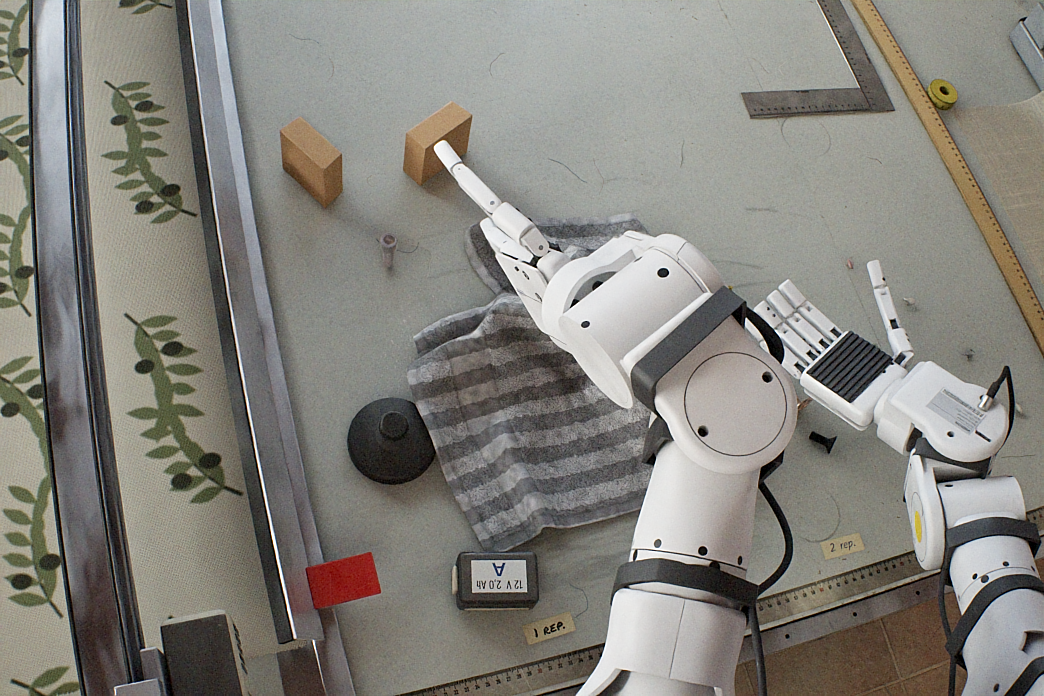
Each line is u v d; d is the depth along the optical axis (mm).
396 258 1109
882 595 1036
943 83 1349
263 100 1173
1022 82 1407
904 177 1279
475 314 1070
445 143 816
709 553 629
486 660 942
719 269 1169
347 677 897
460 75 1233
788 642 999
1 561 899
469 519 994
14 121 1109
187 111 1146
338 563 929
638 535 657
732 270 1171
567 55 1273
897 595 1038
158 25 1196
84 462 789
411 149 1113
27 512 925
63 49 959
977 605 806
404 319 1080
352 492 991
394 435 968
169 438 982
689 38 1321
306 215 1115
